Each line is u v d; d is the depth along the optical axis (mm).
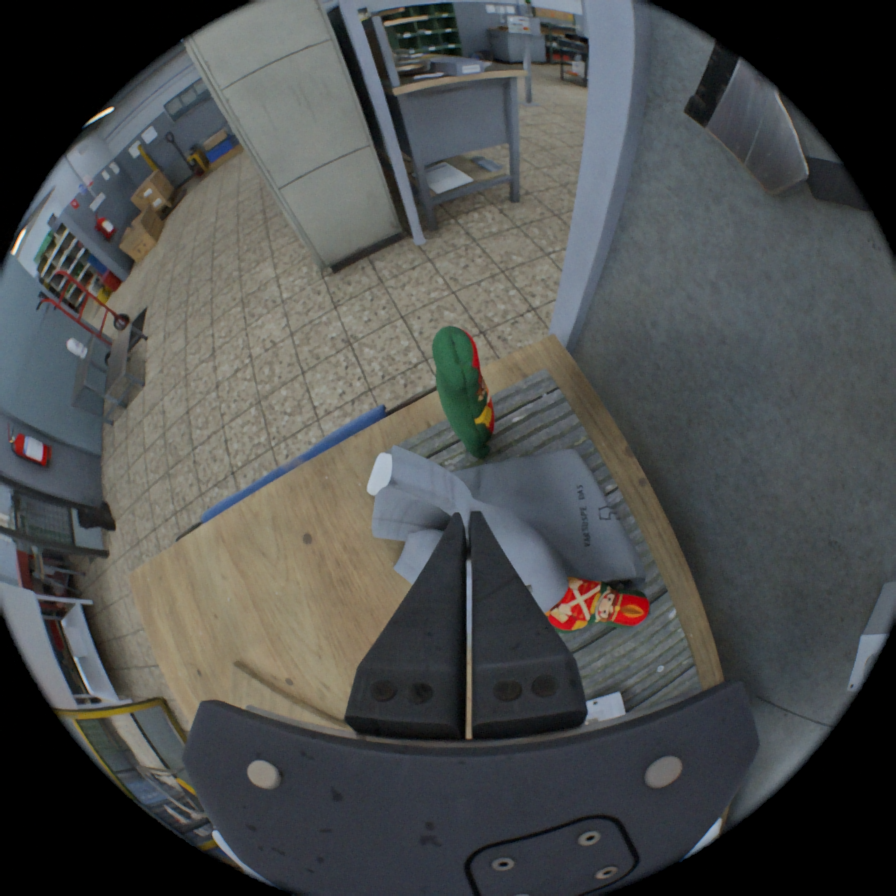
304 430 1340
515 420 352
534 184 1597
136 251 2133
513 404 356
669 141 115
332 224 1262
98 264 1889
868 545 61
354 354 1401
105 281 2015
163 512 1345
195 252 1944
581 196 224
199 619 334
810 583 133
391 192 1707
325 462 368
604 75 95
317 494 359
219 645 322
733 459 227
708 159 99
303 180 978
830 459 108
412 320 1409
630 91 94
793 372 128
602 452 333
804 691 93
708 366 217
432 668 52
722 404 218
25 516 634
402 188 1183
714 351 203
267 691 287
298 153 848
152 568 362
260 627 325
